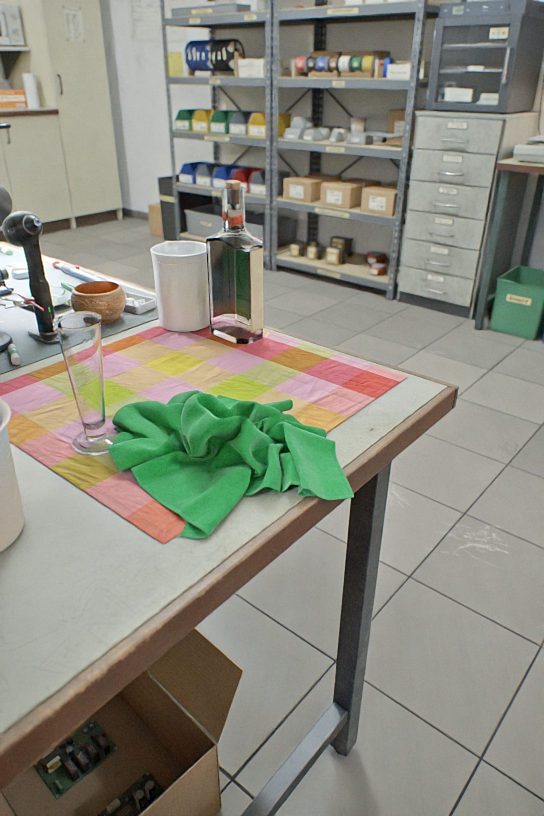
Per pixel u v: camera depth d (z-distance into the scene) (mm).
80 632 451
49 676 418
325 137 3514
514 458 2050
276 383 810
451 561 1617
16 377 823
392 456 705
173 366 855
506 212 3079
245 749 1167
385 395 784
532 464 2019
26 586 491
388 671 1320
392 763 1144
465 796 1092
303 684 1291
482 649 1370
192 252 983
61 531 550
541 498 1857
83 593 485
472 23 2684
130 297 1091
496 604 1486
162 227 4630
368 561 898
